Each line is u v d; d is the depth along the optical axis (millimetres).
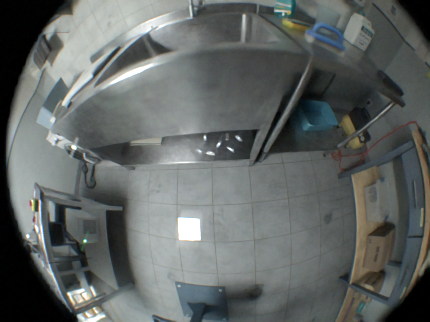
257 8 374
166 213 895
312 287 571
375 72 225
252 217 882
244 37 488
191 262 745
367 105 849
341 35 160
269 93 296
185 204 926
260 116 389
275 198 928
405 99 306
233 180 990
